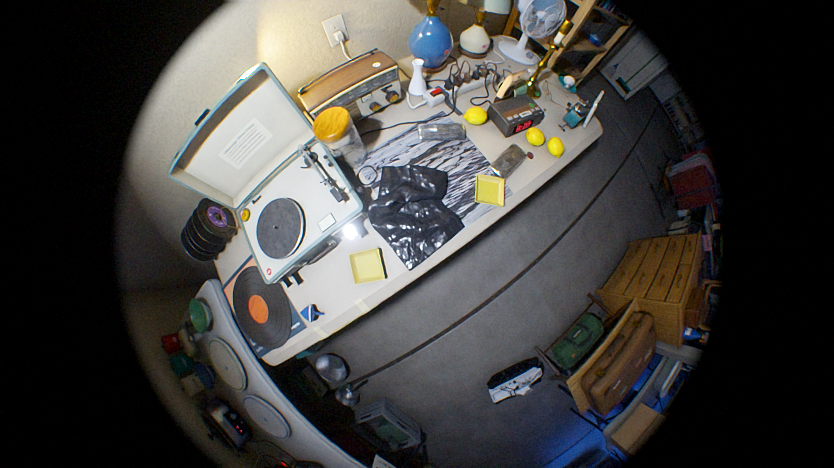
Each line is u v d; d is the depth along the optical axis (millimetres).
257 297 506
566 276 1251
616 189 1315
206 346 487
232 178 403
